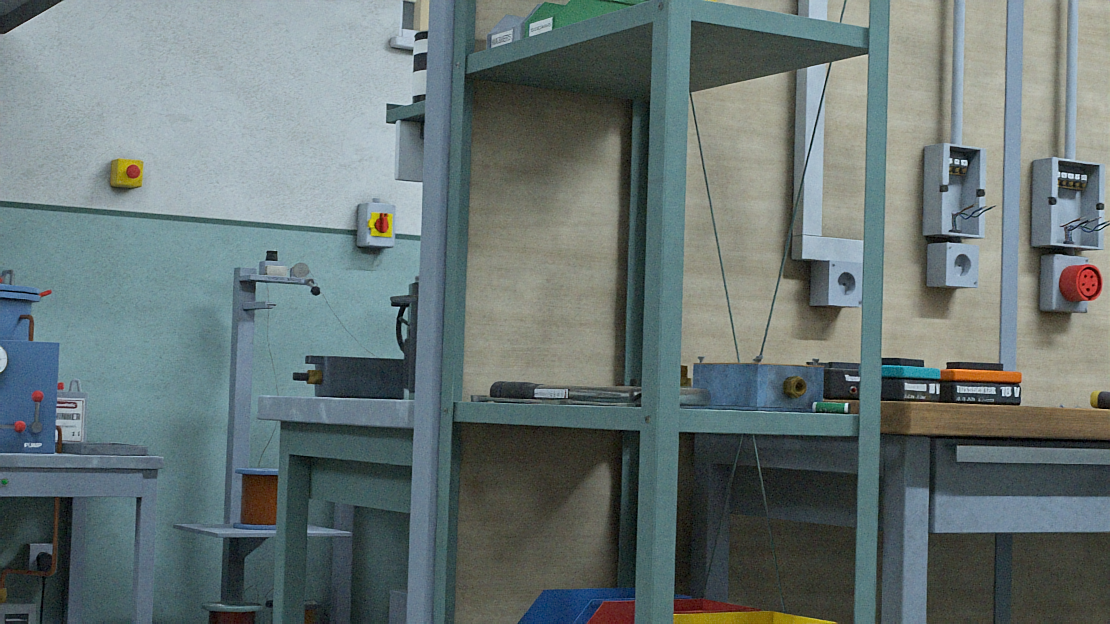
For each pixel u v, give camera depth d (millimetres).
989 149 3461
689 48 2400
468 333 2901
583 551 2997
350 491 3317
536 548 2953
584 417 2517
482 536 2905
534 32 2749
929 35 3393
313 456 3352
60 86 5263
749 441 2941
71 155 5274
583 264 3010
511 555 2930
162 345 5395
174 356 5413
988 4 3468
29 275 5207
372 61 5754
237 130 5527
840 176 3281
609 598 2941
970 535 3415
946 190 3333
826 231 3263
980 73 3454
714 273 3140
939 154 3341
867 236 2541
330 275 5666
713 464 3033
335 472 3375
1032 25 3524
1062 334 3544
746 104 3182
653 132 2399
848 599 3268
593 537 3007
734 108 3169
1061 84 3558
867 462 2532
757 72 2760
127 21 5366
